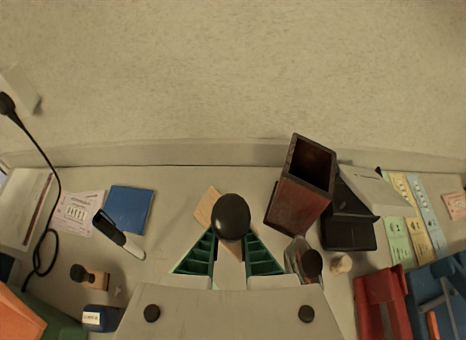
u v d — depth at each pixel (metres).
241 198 0.103
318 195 0.211
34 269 0.224
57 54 0.188
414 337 0.190
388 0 0.145
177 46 0.216
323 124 0.311
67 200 0.325
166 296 0.060
